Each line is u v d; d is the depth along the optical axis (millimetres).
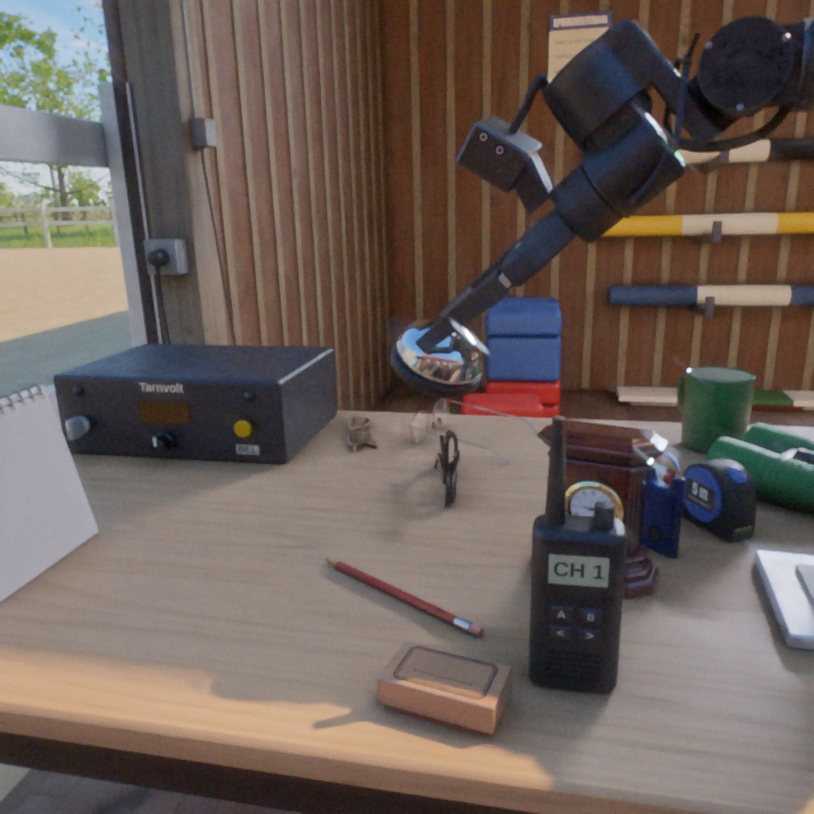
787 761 400
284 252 2458
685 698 452
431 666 452
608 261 3752
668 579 594
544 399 3003
